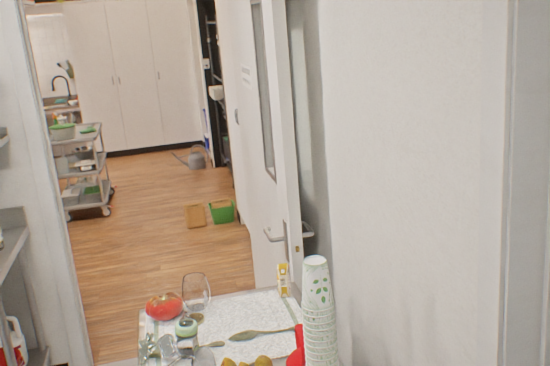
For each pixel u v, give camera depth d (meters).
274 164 2.117
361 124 1.595
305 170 2.298
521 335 1.029
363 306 1.805
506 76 0.897
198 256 4.480
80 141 5.295
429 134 1.203
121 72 7.762
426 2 1.137
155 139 8.094
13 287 2.865
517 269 0.990
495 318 1.024
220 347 1.562
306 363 1.353
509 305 1.006
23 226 2.777
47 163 2.748
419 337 1.403
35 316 2.848
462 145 1.078
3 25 2.544
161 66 7.859
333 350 1.307
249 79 2.398
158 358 1.535
